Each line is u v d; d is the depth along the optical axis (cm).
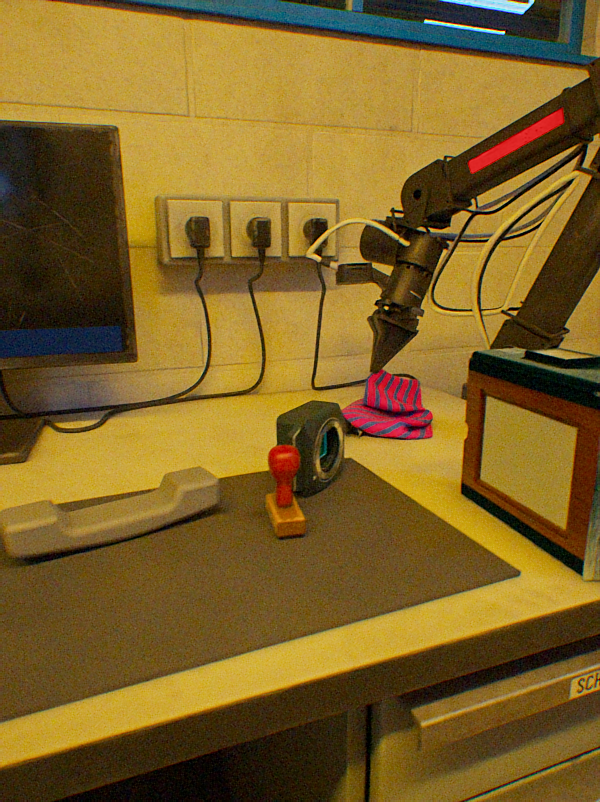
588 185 61.5
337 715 42.3
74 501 55.9
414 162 102.9
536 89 108.1
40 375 89.1
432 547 46.3
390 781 40.8
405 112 100.2
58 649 34.6
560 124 62.2
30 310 71.7
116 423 84.2
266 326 100.2
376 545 46.7
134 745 29.4
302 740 51.8
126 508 48.8
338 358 106.8
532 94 108.1
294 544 47.0
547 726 45.6
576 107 60.7
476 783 44.2
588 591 40.8
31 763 27.6
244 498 56.1
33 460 68.9
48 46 79.6
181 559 44.8
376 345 79.1
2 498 57.9
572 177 61.0
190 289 94.1
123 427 82.1
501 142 66.7
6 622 37.2
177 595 40.0
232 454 70.2
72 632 36.2
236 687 32.0
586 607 39.5
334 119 96.0
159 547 46.8
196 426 82.2
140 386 94.9
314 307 102.6
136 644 35.0
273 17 87.8
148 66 84.5
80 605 39.0
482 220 110.6
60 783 28.4
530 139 64.5
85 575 42.7
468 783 43.8
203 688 31.9
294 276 99.9
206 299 95.6
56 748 28.2
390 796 41.1
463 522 51.6
